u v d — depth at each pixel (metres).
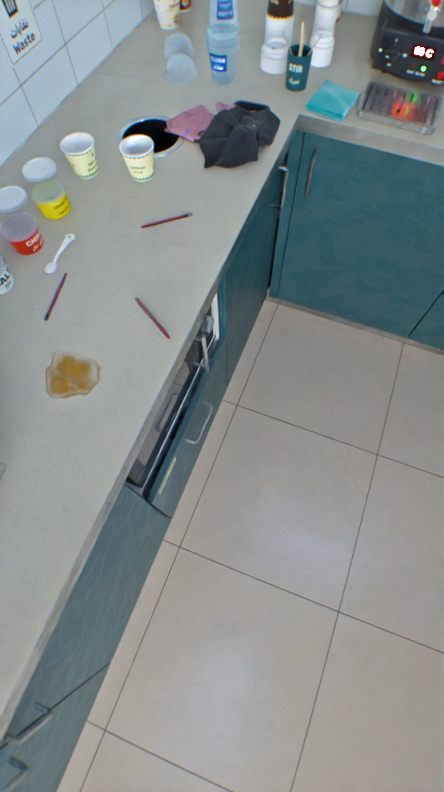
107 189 0.874
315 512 1.458
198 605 1.335
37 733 0.737
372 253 1.323
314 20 1.101
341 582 1.361
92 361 0.696
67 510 0.593
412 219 1.157
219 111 0.915
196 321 0.738
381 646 1.281
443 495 1.479
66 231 0.823
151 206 0.850
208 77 1.054
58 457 0.626
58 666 0.730
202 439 1.403
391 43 0.952
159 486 1.027
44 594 0.546
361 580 1.363
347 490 1.490
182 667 1.261
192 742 1.179
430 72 0.974
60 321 0.731
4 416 0.655
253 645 1.286
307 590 1.352
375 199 1.146
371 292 1.483
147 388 0.674
